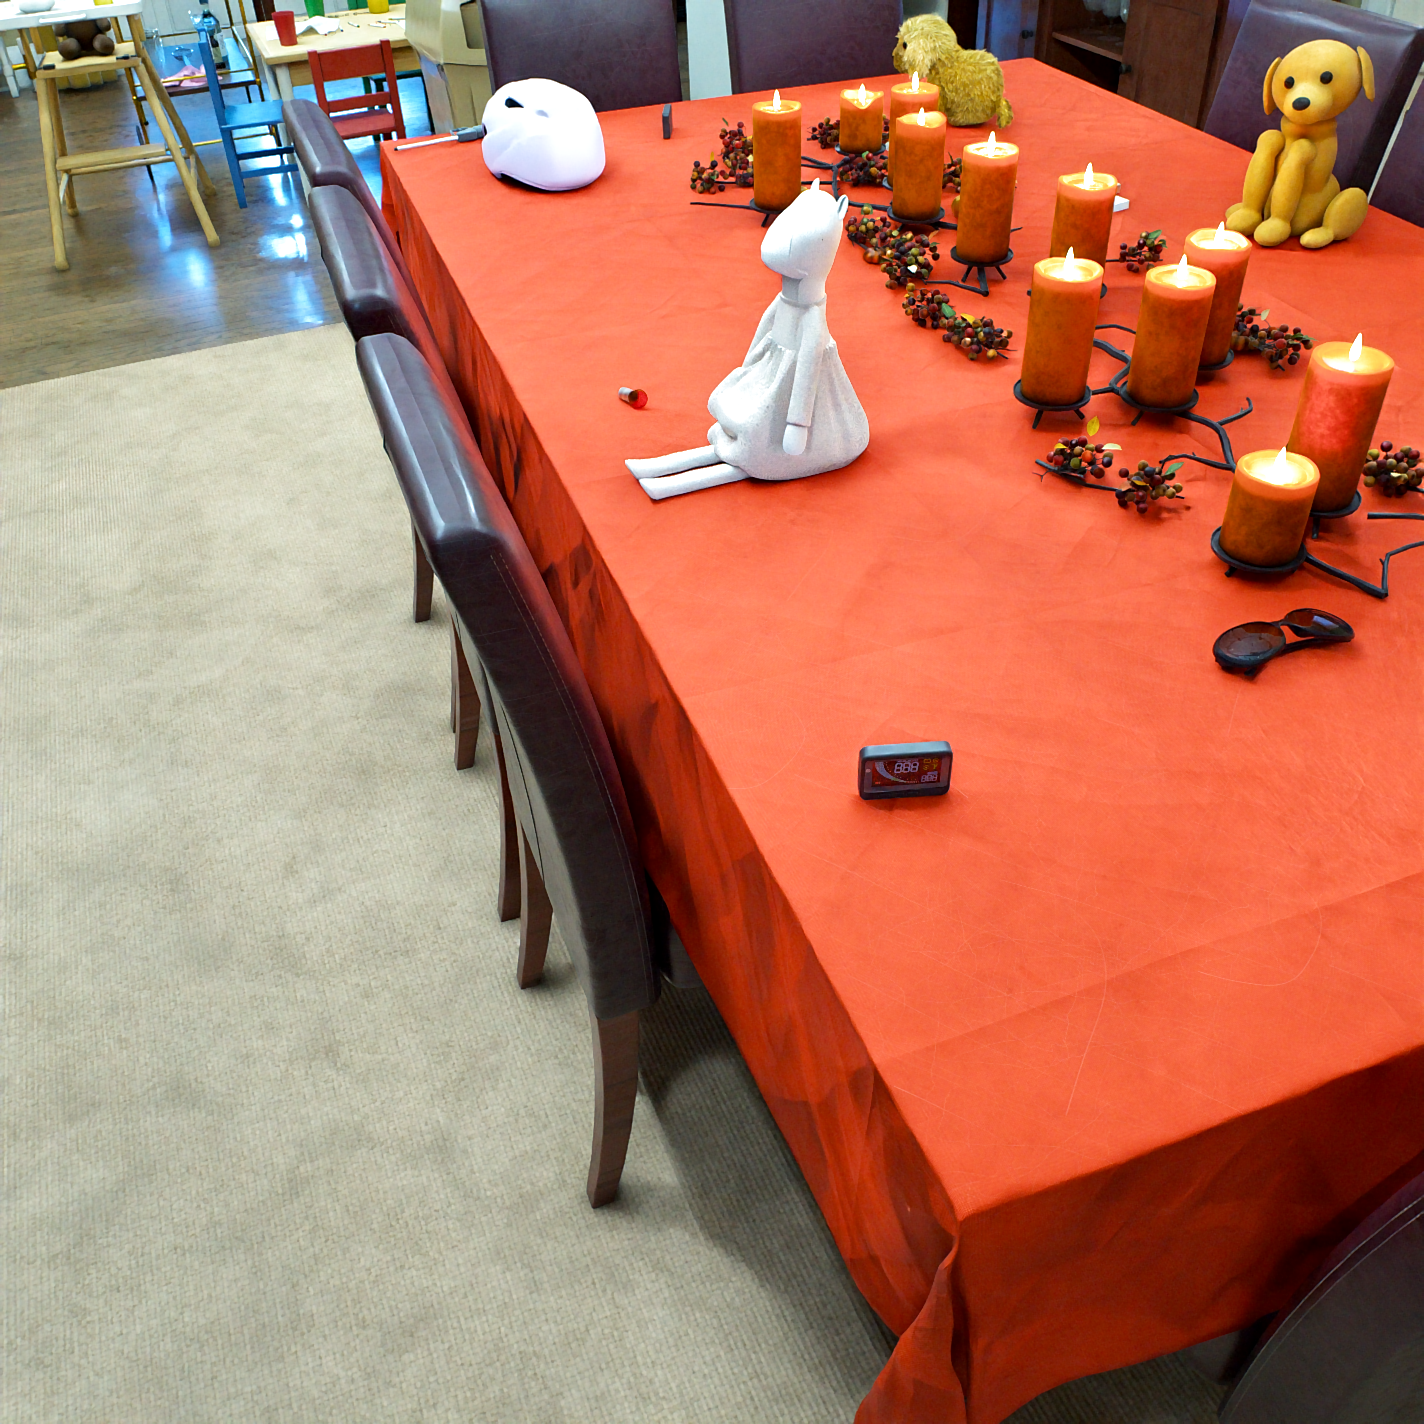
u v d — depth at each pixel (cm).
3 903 203.0
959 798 105.1
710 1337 147.3
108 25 412.0
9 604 268.8
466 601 100.4
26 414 338.5
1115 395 159.2
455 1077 175.6
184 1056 179.5
